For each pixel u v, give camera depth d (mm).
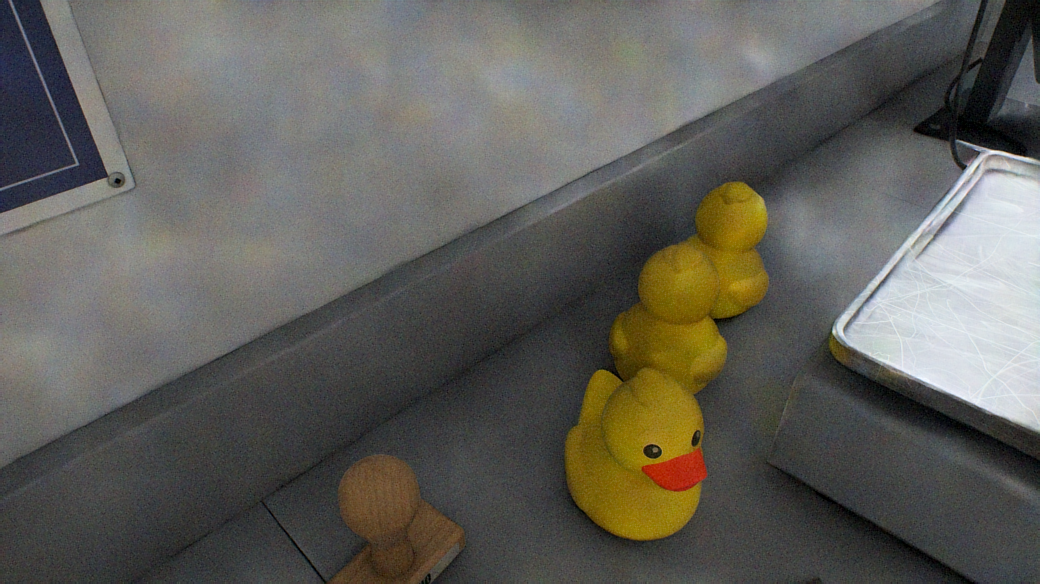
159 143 245
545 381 398
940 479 267
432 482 343
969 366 277
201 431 290
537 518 325
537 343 425
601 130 427
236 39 248
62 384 258
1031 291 316
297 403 322
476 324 392
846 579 297
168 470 287
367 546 296
